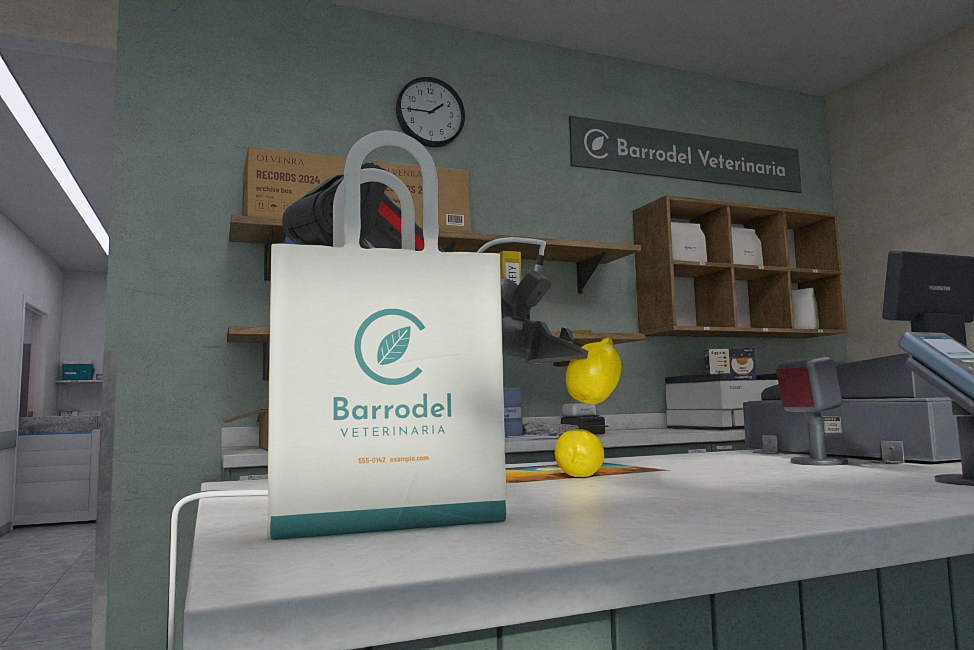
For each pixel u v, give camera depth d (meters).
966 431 0.890
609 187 3.255
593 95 3.283
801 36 3.205
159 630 2.356
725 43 3.252
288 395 0.633
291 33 2.775
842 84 3.712
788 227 3.601
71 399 7.965
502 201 3.037
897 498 0.769
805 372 1.159
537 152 3.132
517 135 3.104
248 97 2.682
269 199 2.385
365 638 0.442
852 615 0.657
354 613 0.441
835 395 1.160
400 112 2.868
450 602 0.465
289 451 0.627
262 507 0.817
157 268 2.489
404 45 2.952
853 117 3.682
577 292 3.122
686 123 3.473
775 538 0.574
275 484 0.620
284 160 2.421
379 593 0.449
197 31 2.640
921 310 1.235
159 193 2.521
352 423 0.648
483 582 0.475
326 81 2.805
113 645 2.302
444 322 0.687
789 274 3.246
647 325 3.143
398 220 0.925
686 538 0.578
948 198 3.194
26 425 6.372
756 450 1.496
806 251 3.558
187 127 2.585
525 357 0.949
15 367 6.192
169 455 2.431
